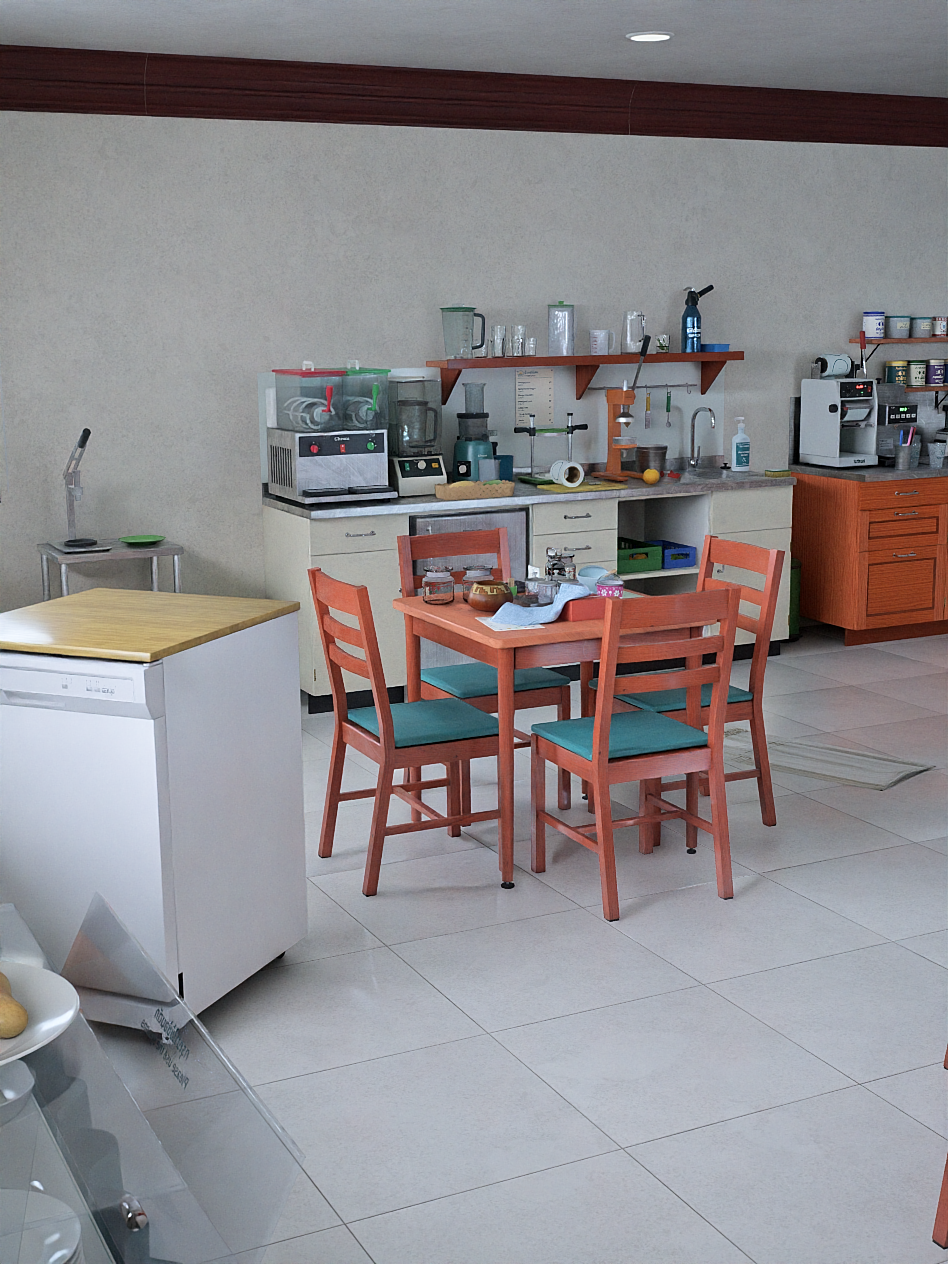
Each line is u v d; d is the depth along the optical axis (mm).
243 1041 3800
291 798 4161
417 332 7293
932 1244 2952
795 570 8085
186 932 3748
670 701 5080
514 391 7554
